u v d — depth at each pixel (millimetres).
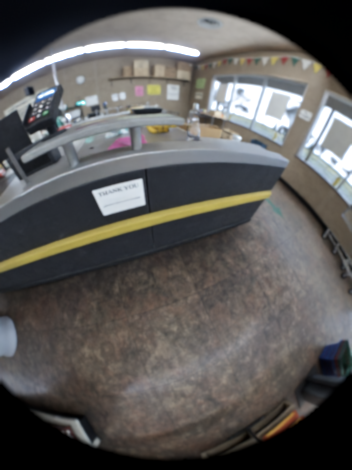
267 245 1262
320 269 1077
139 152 374
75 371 481
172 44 1266
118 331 746
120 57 1773
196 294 955
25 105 1433
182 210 674
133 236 739
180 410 396
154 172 453
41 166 412
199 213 800
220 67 1915
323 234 1396
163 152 396
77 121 1818
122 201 506
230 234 1314
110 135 654
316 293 893
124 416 320
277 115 1676
